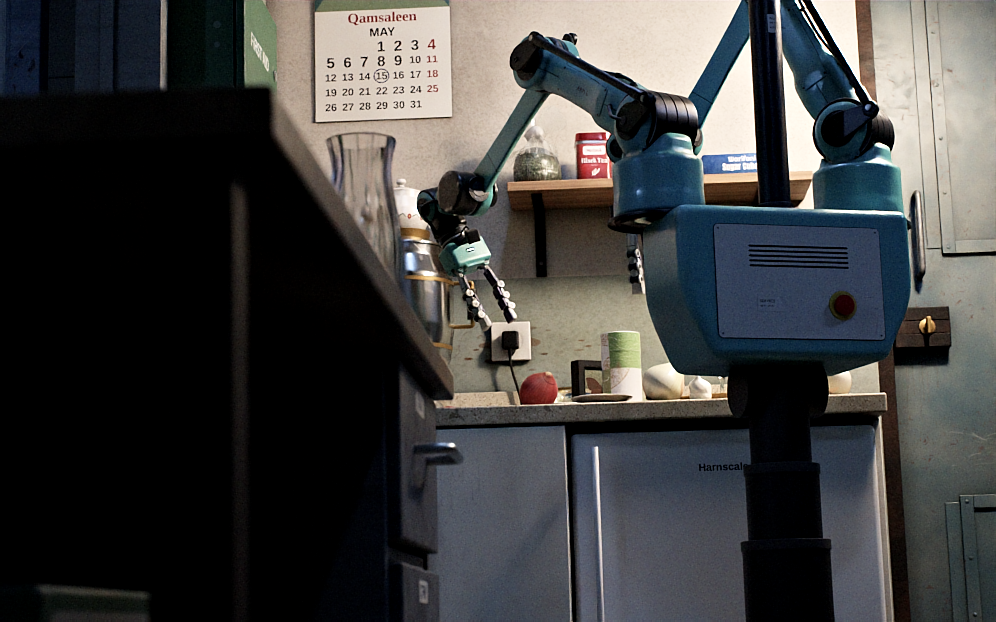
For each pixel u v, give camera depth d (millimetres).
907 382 4109
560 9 4206
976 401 4094
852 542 3387
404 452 1643
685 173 3062
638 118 3073
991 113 4204
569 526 3422
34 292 1312
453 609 3388
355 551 1582
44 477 1608
